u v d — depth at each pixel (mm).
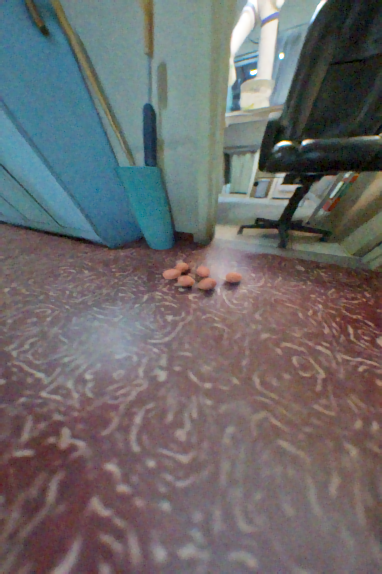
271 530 166
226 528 167
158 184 568
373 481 193
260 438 225
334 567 150
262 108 849
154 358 326
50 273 623
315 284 549
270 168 602
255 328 390
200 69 383
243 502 181
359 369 305
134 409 254
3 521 171
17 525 169
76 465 205
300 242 908
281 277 589
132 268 654
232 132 1251
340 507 178
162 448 217
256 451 214
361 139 477
